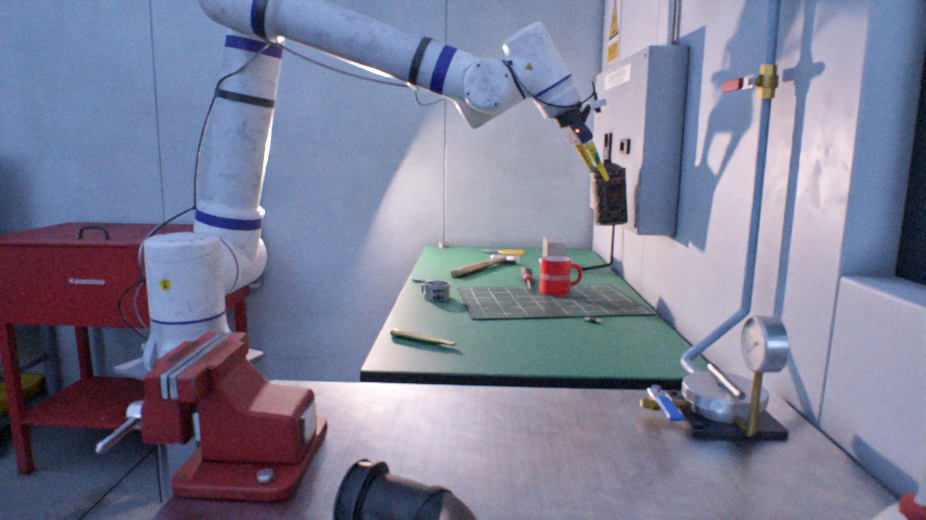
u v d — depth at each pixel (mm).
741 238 1005
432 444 702
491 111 1165
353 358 2465
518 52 1264
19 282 1941
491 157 2293
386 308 2420
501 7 2191
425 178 2318
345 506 505
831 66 746
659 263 1465
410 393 845
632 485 620
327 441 705
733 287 1034
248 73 1317
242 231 1397
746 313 914
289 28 1169
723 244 1080
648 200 1331
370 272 2395
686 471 648
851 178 705
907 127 689
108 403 2210
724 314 1069
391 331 1239
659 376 1045
